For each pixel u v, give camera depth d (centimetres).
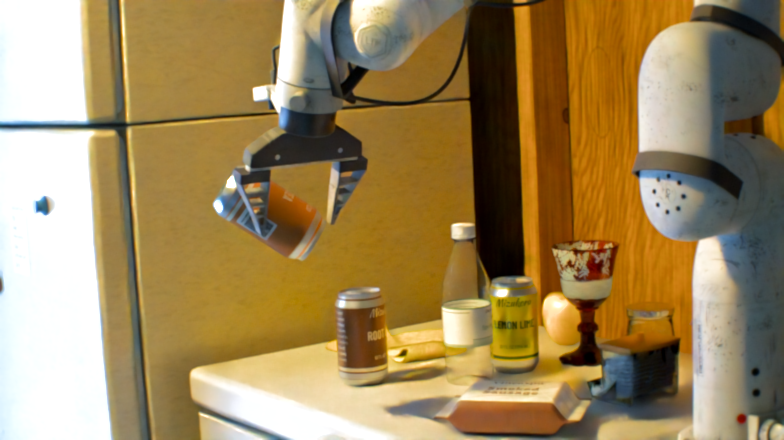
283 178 196.8
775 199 120.1
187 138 186.5
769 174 119.1
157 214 184.4
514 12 232.3
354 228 205.4
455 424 142.4
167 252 185.8
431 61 212.3
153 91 182.6
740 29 117.5
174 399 188.0
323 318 203.0
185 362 188.8
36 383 206.5
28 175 198.4
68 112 182.1
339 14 132.7
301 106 136.3
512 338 168.8
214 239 190.4
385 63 132.5
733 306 120.8
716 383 122.7
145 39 181.2
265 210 143.4
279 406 162.9
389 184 208.9
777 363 122.2
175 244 186.5
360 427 149.2
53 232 192.0
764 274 120.3
